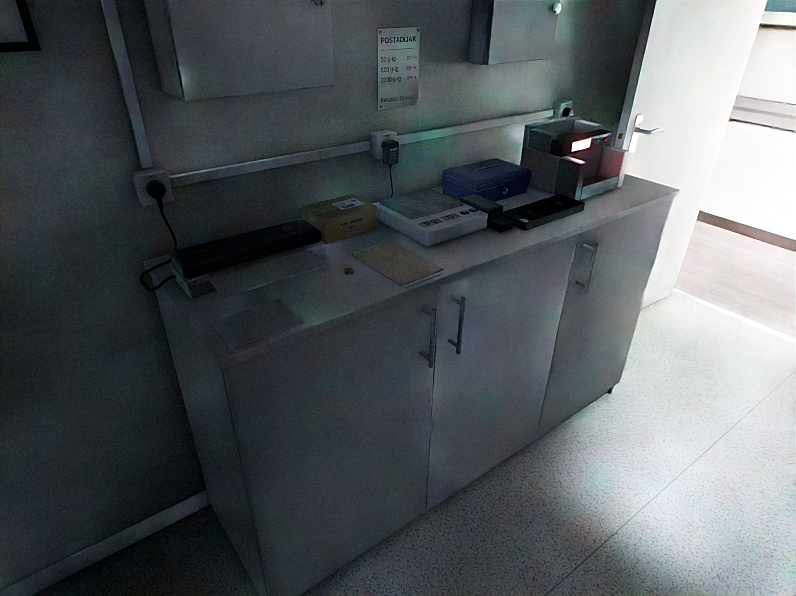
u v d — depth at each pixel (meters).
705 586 1.578
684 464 1.977
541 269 1.526
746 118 3.538
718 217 3.881
